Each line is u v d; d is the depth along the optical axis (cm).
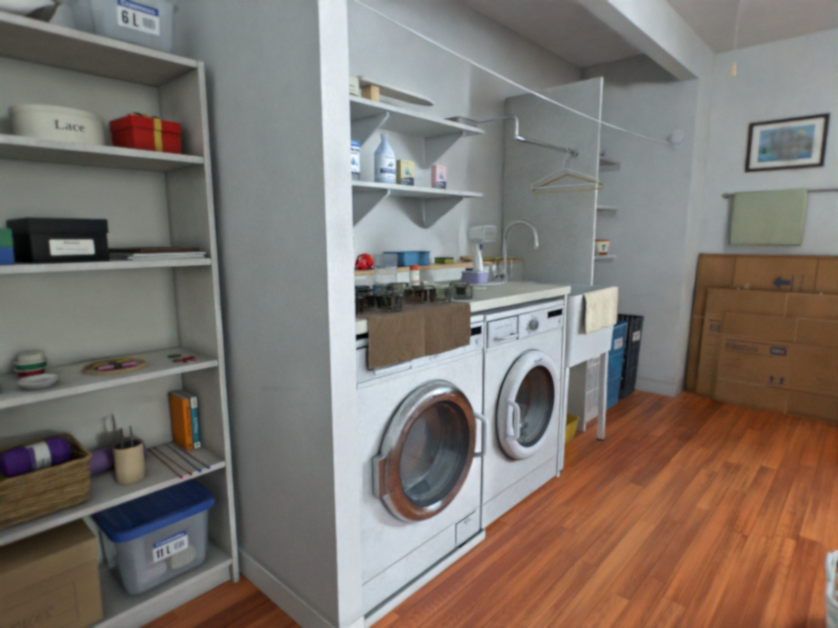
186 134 149.6
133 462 143.8
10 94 133.2
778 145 322.9
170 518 148.8
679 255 339.7
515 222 270.1
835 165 306.6
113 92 150.6
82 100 145.1
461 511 180.3
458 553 176.6
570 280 286.0
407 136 244.6
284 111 123.0
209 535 174.6
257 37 127.0
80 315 150.3
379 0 223.0
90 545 133.1
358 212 217.2
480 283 233.6
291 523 144.9
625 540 187.6
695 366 360.7
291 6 116.2
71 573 130.9
